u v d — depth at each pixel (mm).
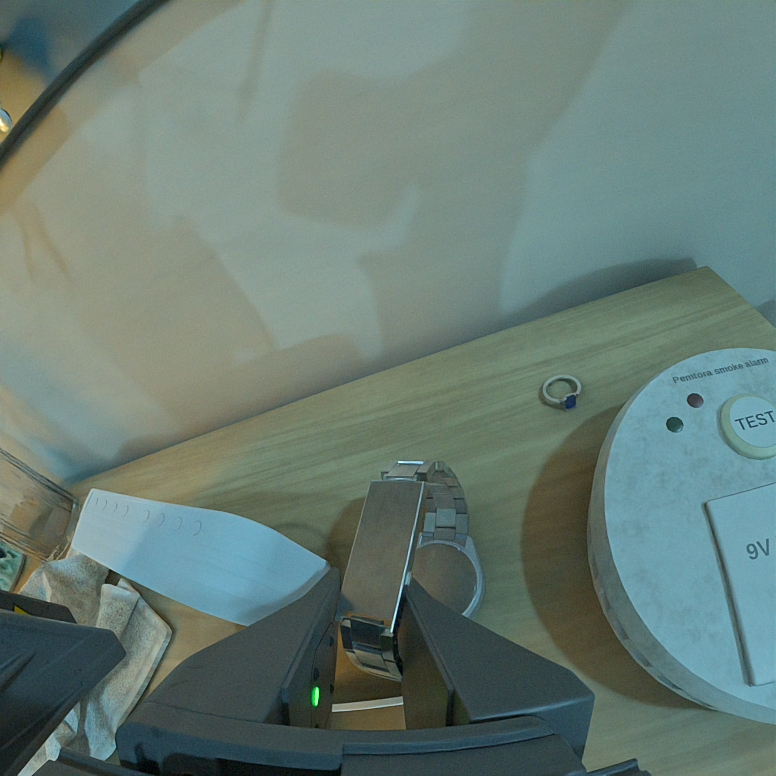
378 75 139
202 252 197
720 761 64
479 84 143
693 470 98
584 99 145
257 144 158
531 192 185
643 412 119
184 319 230
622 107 145
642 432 115
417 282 226
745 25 101
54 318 212
